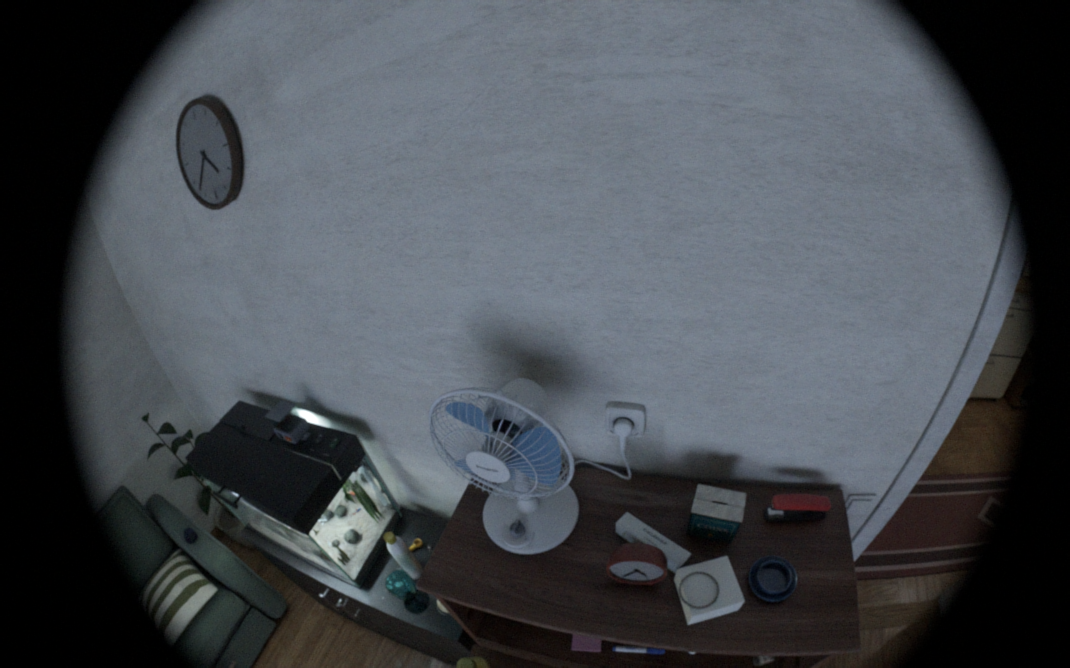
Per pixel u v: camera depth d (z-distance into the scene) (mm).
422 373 978
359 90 617
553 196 646
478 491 946
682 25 446
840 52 391
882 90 396
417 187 702
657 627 633
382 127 650
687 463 898
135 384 1535
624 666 857
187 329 1316
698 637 601
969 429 1939
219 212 888
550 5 474
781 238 572
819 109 449
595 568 755
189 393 1710
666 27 454
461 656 1181
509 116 589
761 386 729
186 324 1297
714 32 438
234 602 1282
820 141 473
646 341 749
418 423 1104
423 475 1266
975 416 2005
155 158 852
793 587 628
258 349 1179
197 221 938
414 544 1240
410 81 590
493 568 775
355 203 757
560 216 662
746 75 459
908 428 670
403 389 1037
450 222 725
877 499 800
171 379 1731
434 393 1007
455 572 772
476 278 778
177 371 1619
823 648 516
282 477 994
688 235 618
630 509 861
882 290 554
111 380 1388
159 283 1218
